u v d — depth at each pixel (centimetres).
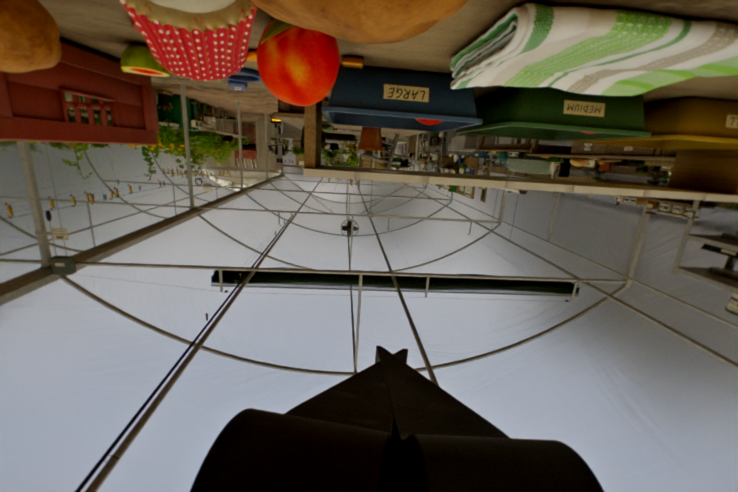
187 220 548.3
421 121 51.2
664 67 29.9
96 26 36.4
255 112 1079.3
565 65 32.9
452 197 921.3
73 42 43.6
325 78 30.2
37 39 24.1
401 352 10.3
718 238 232.6
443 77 46.0
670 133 51.2
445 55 38.2
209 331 212.5
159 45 18.6
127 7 16.7
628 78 36.5
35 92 38.3
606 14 23.5
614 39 25.3
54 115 40.8
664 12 24.3
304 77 29.1
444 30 30.7
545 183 58.3
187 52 18.6
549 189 58.5
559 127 47.4
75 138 43.5
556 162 396.6
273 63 28.6
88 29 37.7
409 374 8.4
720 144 63.0
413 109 46.0
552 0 23.6
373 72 45.0
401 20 11.1
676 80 35.2
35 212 284.4
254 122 1540.0
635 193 60.0
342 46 37.5
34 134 38.1
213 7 17.3
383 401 6.7
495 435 5.7
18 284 265.4
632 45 26.1
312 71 29.1
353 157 1064.4
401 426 5.8
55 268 292.0
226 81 64.2
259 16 30.4
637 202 324.0
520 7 24.5
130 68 42.0
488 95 58.3
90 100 58.9
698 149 69.1
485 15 26.9
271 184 1162.7
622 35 24.6
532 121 47.7
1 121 34.7
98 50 46.9
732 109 50.3
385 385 7.6
